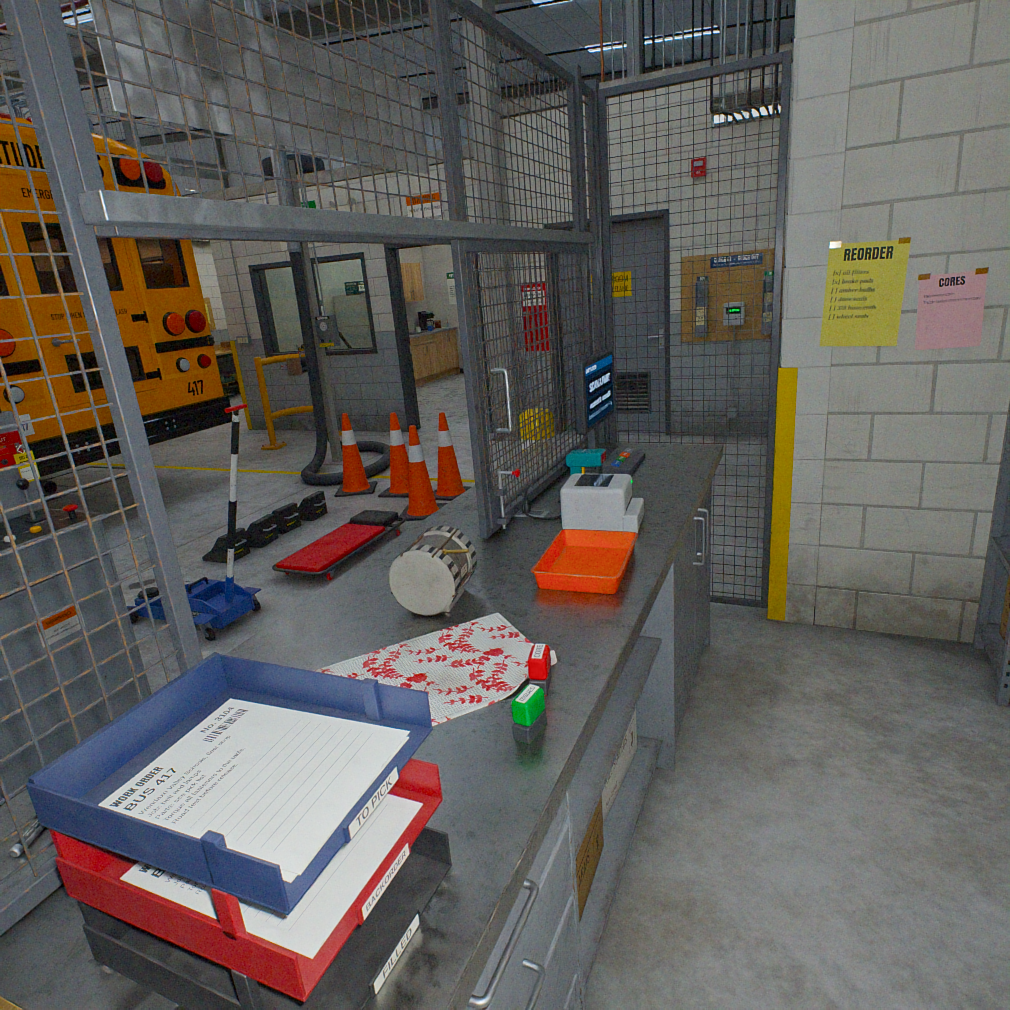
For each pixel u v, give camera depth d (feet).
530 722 3.594
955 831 6.607
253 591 12.489
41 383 16.285
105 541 8.538
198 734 2.794
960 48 7.687
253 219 3.567
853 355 9.092
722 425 22.226
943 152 8.036
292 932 2.271
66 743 8.204
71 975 2.579
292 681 2.947
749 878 6.298
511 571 5.799
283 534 16.651
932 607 9.701
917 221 8.347
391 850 2.572
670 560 5.911
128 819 2.140
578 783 5.282
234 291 28.643
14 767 7.669
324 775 2.489
